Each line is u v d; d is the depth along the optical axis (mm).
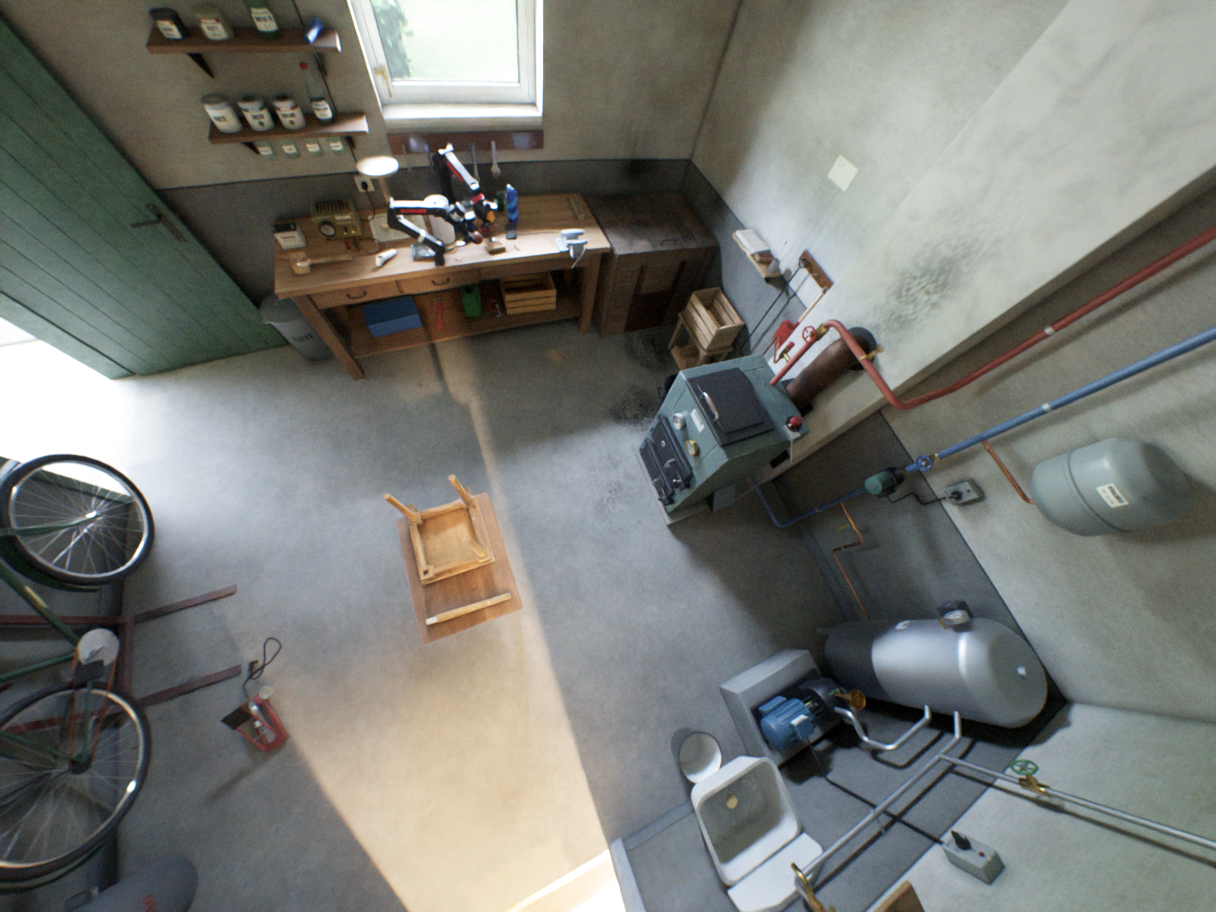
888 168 1534
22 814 1211
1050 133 939
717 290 2796
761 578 2584
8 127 1231
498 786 1839
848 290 1660
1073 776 1132
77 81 1280
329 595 2050
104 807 1455
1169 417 1017
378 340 2587
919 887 1031
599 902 1709
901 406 1372
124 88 1350
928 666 1572
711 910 1248
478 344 2948
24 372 2185
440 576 1772
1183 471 1017
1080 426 1214
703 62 2108
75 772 1175
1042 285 1057
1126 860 852
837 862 1232
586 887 1726
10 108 1197
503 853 1726
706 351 2824
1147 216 853
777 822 1467
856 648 2002
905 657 1694
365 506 2290
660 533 2586
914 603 2030
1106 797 1020
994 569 1599
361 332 2589
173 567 1939
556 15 1695
